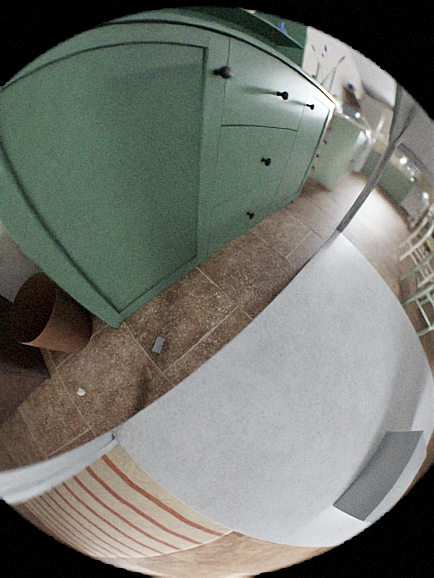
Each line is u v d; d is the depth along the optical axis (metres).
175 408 0.356
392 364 0.385
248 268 0.824
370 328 0.458
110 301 0.495
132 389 0.562
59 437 0.408
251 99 0.243
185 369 0.611
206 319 0.703
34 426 0.394
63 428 0.435
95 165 0.204
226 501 0.225
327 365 0.406
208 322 0.697
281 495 0.220
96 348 0.619
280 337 0.445
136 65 0.085
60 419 0.452
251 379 0.394
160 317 0.697
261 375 0.399
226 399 0.371
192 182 0.392
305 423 0.333
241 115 0.280
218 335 0.675
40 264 0.236
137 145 0.227
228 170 0.428
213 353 0.642
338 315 0.480
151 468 0.273
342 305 0.497
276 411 0.354
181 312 0.711
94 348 0.618
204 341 0.662
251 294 0.762
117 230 0.345
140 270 0.506
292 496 0.211
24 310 0.445
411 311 0.762
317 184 1.407
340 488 0.180
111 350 0.622
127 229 0.364
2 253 0.380
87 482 0.316
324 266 0.569
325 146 1.070
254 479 0.261
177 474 0.270
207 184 0.422
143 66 0.092
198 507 0.213
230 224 0.683
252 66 0.144
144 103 0.162
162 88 0.150
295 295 0.506
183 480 0.262
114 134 0.182
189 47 0.076
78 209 0.241
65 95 0.070
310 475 0.244
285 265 0.847
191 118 0.238
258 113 0.295
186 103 0.200
